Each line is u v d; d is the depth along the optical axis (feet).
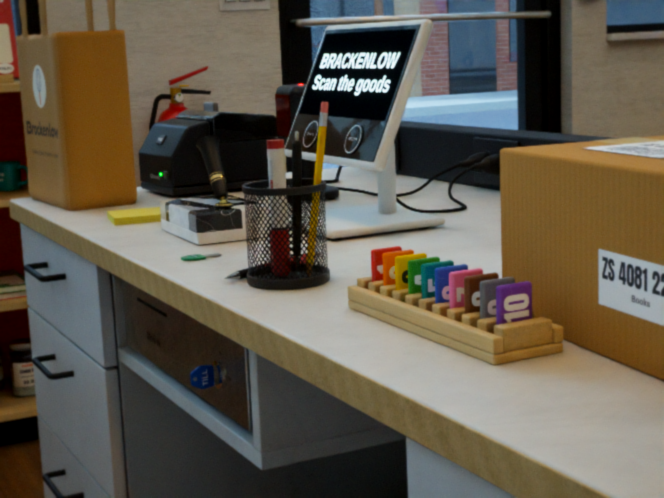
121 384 5.017
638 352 2.612
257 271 3.841
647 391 2.476
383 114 4.405
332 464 5.550
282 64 11.796
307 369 2.983
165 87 11.072
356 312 3.305
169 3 10.977
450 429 2.377
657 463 2.066
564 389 2.514
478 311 2.900
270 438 3.634
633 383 2.536
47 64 5.680
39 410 6.333
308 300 3.485
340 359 2.827
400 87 4.368
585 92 13.324
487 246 4.245
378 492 5.690
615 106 13.547
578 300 2.824
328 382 2.878
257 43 11.432
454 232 4.577
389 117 4.370
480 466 2.290
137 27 10.871
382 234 4.603
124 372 5.014
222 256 4.272
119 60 5.673
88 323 5.133
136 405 5.060
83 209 5.685
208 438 5.237
